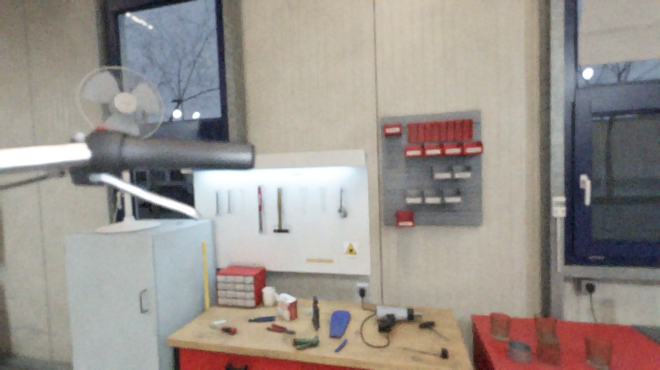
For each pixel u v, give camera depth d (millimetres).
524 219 1878
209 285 2133
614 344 1407
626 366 1253
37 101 2735
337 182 1969
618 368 1243
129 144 302
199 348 1588
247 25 2234
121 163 302
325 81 2122
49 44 2668
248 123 2271
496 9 1853
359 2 2040
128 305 1705
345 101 2095
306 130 2171
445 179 1939
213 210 2190
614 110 1632
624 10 1593
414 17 1964
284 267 2086
